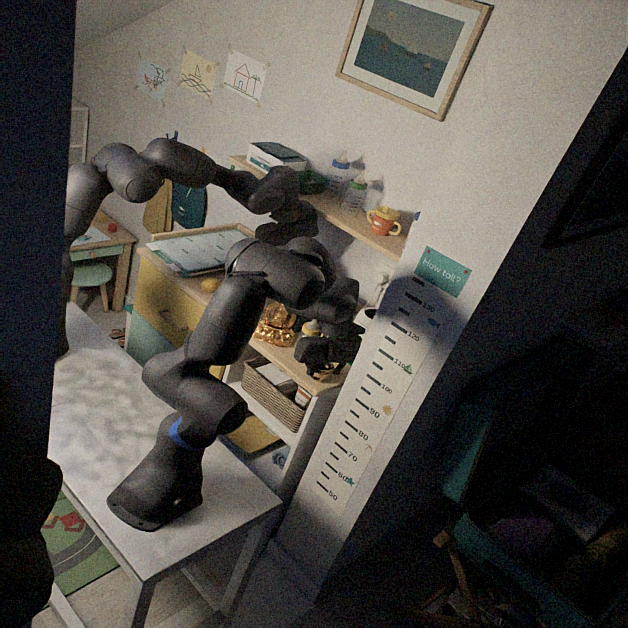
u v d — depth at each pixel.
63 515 2.225
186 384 1.294
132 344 2.477
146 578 1.304
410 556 2.432
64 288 1.612
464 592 1.973
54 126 0.514
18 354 0.638
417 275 1.521
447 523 2.620
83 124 3.131
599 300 2.196
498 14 1.636
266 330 1.933
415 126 1.880
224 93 2.417
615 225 1.667
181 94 2.597
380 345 1.661
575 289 1.898
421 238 1.487
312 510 2.053
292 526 2.153
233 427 1.282
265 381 2.018
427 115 1.822
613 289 2.228
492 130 1.301
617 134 1.284
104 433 1.611
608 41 1.121
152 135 2.811
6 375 0.645
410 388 1.630
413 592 2.300
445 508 2.690
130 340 2.480
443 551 2.491
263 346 1.923
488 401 1.688
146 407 1.726
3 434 0.670
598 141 1.286
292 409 1.969
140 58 2.722
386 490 1.929
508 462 2.082
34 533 0.671
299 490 2.073
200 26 2.414
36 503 0.697
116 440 1.600
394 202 2.002
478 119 1.316
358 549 2.172
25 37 0.460
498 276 1.402
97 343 1.912
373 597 2.243
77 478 1.475
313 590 2.143
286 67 2.169
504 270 1.403
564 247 1.577
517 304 1.621
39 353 0.655
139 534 1.387
